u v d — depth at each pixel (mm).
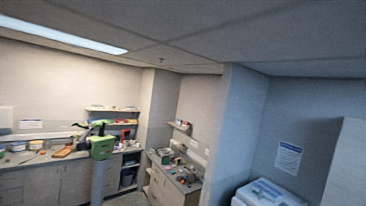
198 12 555
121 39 1119
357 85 1218
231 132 1460
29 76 2207
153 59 1837
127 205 2630
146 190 2899
